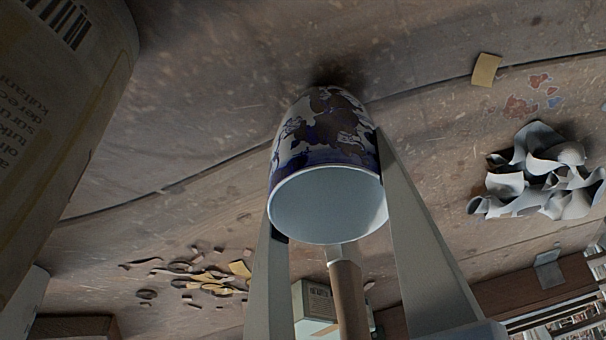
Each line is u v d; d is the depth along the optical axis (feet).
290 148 0.369
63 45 0.247
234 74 0.431
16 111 0.206
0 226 0.189
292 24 0.394
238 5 0.358
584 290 1.547
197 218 0.687
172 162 0.529
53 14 0.247
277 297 0.420
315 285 1.163
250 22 0.377
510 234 1.250
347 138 0.385
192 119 0.471
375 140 0.422
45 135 0.220
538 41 0.519
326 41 0.432
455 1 0.425
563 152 0.726
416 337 0.312
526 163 0.790
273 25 0.387
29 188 0.206
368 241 1.025
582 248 1.617
